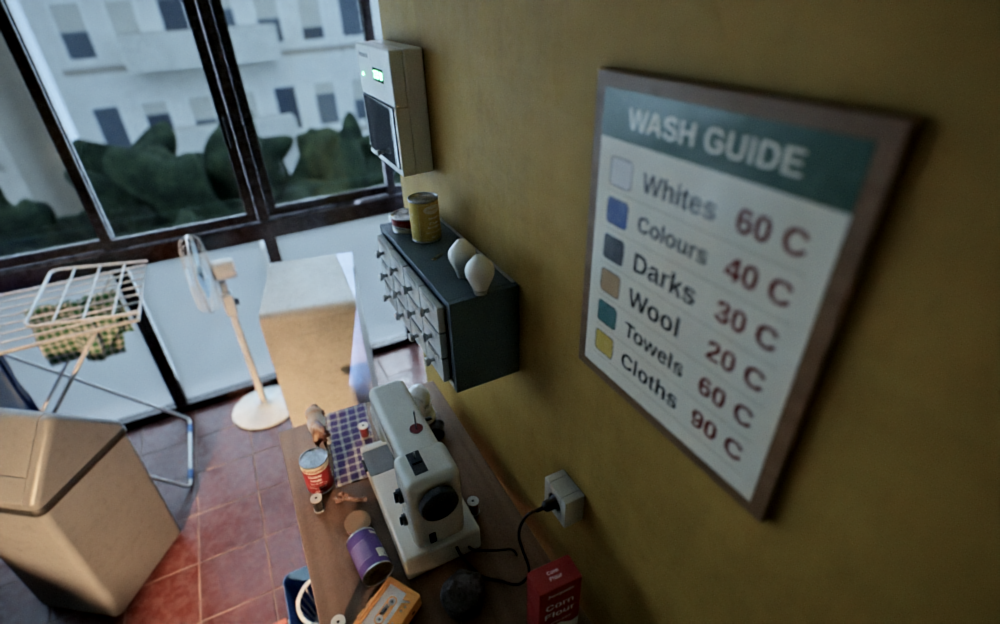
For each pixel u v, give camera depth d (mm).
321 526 1344
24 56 1953
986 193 368
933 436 442
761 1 476
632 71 643
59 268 2208
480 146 1088
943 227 396
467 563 1224
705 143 557
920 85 386
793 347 526
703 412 672
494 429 1508
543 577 988
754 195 520
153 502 2043
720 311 600
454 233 1337
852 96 429
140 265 2349
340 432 1625
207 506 2324
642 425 827
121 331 2229
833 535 559
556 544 1307
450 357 1148
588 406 969
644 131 633
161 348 2659
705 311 622
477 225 1215
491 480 1443
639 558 949
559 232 897
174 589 2003
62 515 1667
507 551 1261
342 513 1375
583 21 699
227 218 2525
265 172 2536
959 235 389
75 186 2204
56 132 2095
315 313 2061
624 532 974
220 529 2220
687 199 600
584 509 1104
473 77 1032
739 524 687
